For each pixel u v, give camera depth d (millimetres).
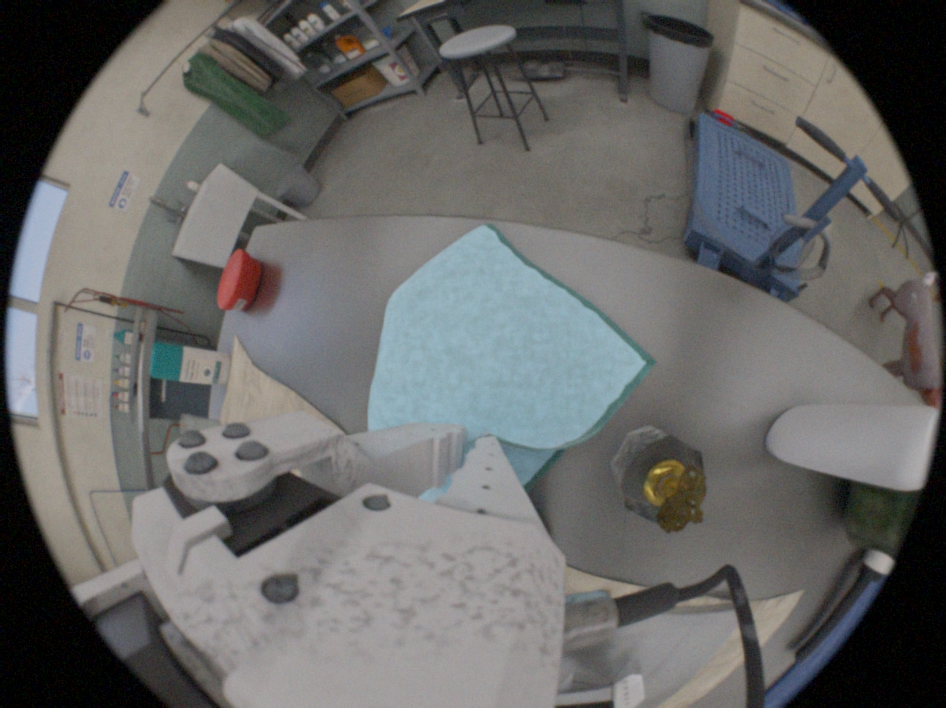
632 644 89
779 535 75
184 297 1234
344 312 206
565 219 1048
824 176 437
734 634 62
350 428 190
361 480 56
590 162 1035
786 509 78
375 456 62
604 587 115
